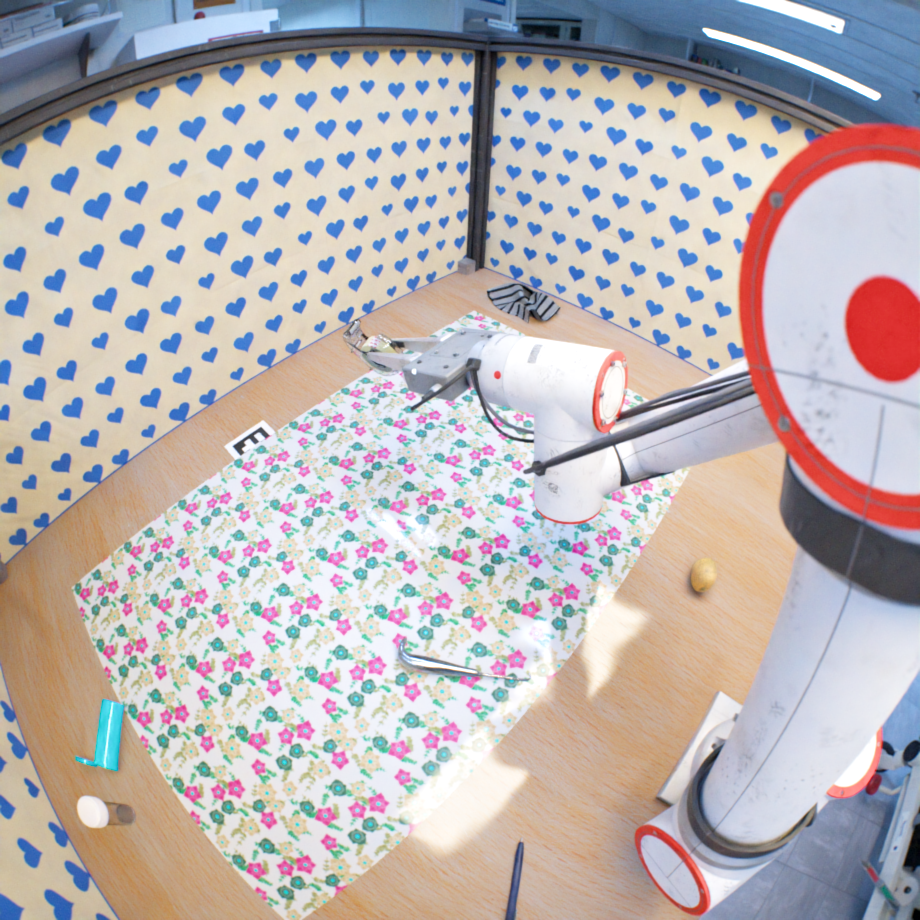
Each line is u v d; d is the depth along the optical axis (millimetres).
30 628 469
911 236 57
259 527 640
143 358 648
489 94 836
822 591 126
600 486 452
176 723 429
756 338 124
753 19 1014
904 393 74
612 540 641
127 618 516
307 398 838
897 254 64
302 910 289
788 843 160
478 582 595
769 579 587
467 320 1026
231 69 451
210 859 315
